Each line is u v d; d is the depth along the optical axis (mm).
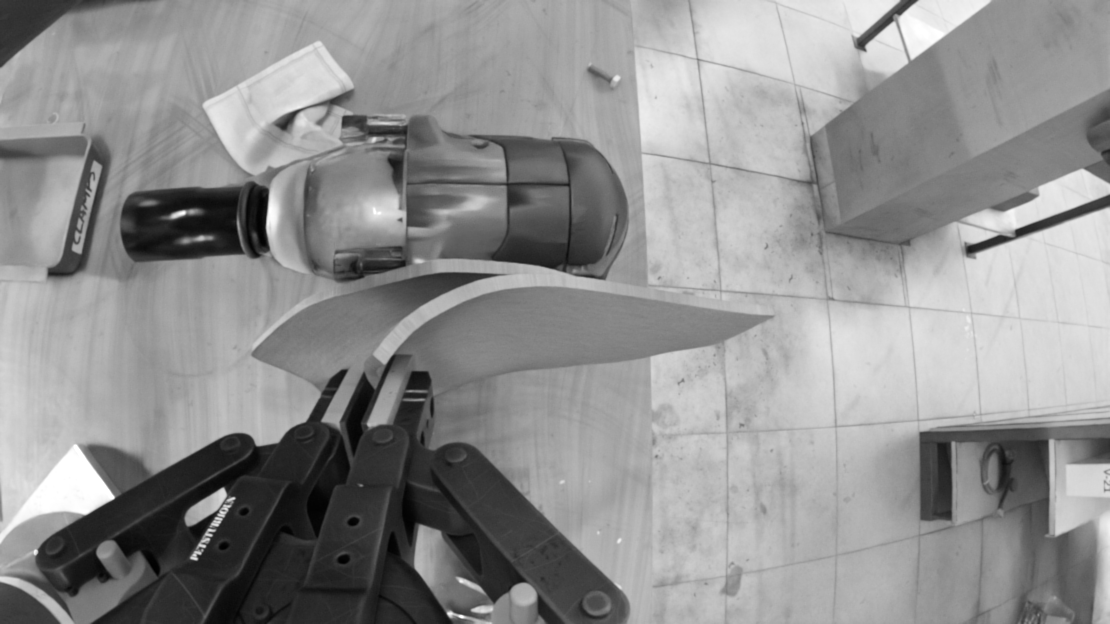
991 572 1622
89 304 366
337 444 126
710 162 1566
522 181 195
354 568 83
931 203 1346
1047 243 2046
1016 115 924
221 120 412
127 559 89
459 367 209
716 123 1600
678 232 1494
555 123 498
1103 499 1155
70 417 347
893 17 1664
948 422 1656
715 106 1612
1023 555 1687
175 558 100
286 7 452
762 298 1528
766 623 1364
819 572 1431
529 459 440
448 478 112
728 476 1408
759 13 1758
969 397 1706
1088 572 1819
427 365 194
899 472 1562
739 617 1348
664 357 1419
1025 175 1102
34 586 240
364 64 462
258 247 194
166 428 370
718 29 1685
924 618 1507
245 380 394
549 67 508
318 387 256
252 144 406
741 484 1414
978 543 1621
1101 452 1178
